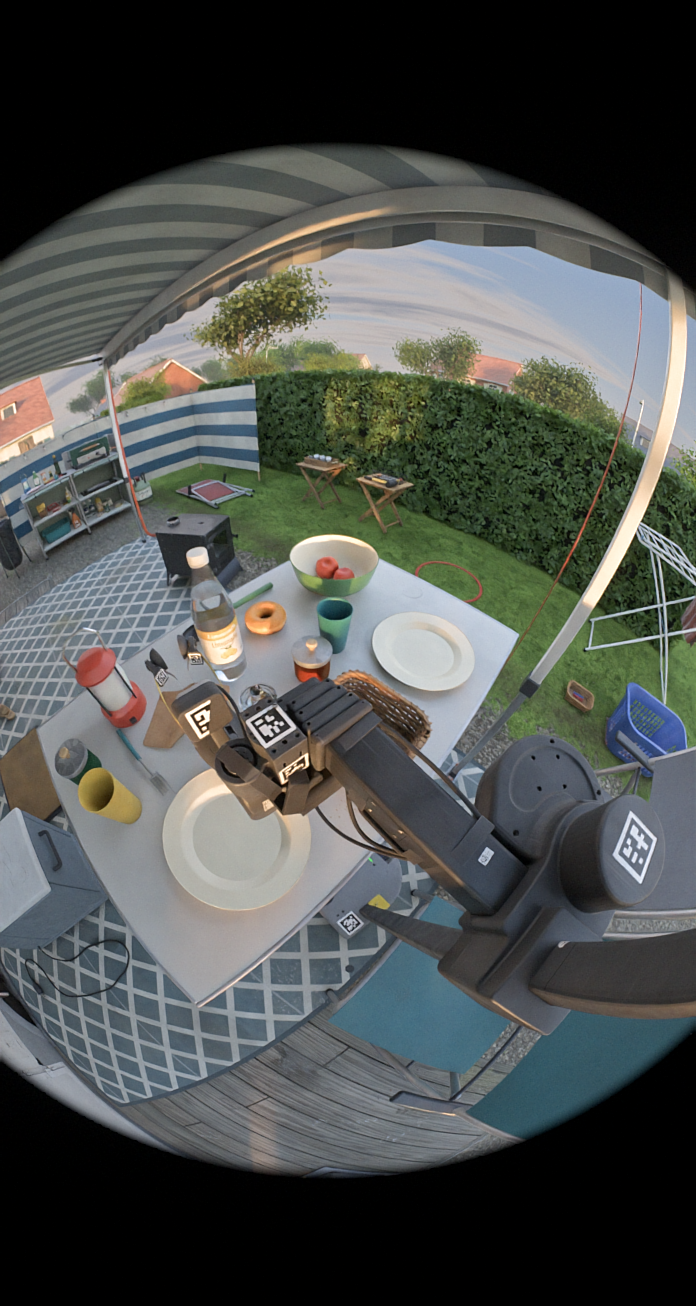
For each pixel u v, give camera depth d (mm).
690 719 1356
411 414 2323
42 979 412
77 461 2197
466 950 152
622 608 1958
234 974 300
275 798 282
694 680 1620
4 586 2226
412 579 932
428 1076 359
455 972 136
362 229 219
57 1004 350
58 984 435
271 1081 358
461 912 549
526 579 2300
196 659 436
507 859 178
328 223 203
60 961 526
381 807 213
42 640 1688
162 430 3219
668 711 1123
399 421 2495
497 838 199
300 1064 437
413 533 2659
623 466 1374
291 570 941
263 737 237
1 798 941
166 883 387
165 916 349
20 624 1803
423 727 545
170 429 3298
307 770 281
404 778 224
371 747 241
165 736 559
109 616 1846
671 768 486
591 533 1874
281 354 27609
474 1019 348
